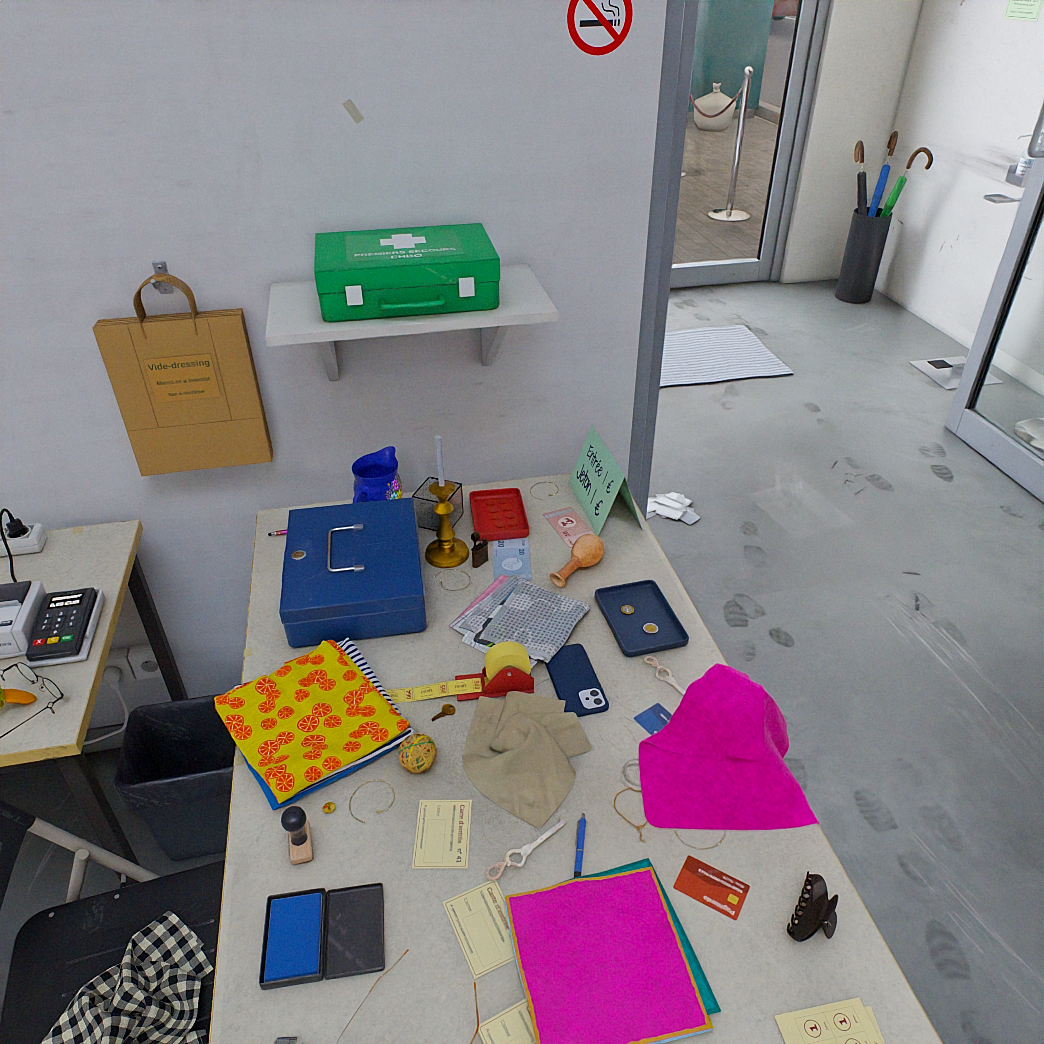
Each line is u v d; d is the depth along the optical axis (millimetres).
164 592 1919
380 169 1487
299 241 1529
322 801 1166
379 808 1157
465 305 1426
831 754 2128
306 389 1701
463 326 1417
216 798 1771
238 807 1159
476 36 1397
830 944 998
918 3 4164
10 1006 1226
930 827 1955
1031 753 2127
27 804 2022
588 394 1847
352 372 1701
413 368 1724
